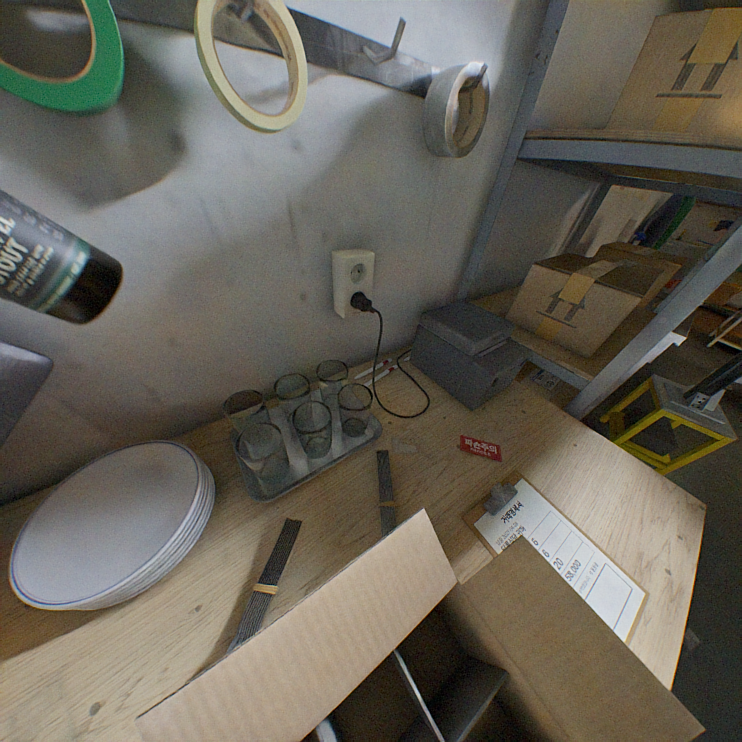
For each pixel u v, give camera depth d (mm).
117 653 237
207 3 164
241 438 445
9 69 133
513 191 595
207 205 283
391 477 411
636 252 928
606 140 370
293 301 430
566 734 147
